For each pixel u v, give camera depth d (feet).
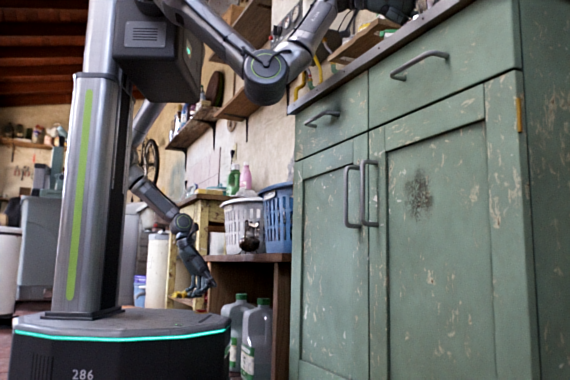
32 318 4.067
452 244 2.602
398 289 2.987
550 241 2.236
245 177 8.948
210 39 3.746
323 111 3.795
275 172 8.660
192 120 12.658
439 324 2.637
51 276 11.778
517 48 2.329
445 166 2.706
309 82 7.173
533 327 2.115
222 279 7.096
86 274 4.125
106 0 4.584
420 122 2.899
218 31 3.676
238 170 9.570
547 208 2.259
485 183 2.432
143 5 4.183
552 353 2.141
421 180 2.882
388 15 3.934
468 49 2.589
